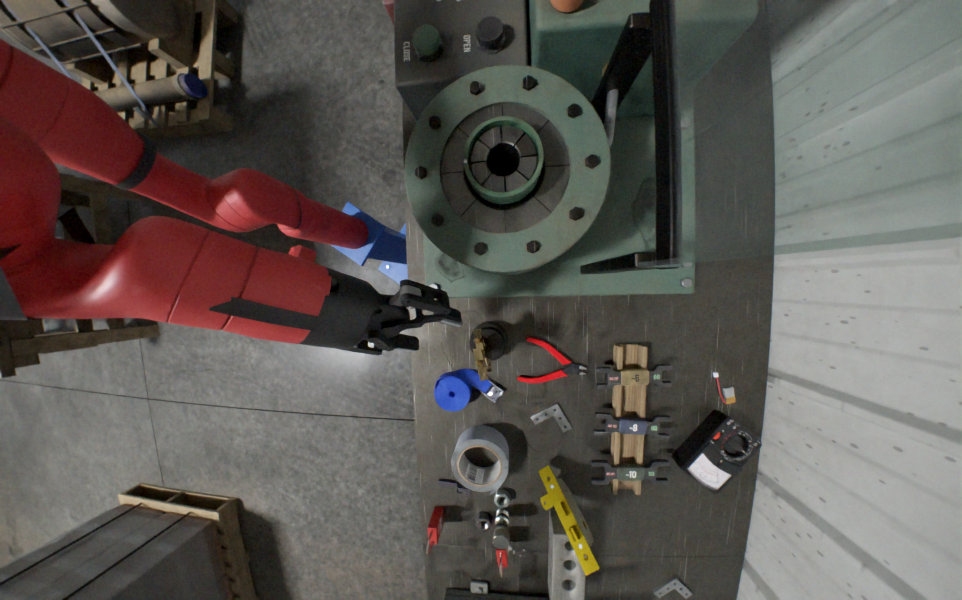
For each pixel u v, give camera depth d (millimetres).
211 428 1569
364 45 1311
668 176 196
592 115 260
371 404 1430
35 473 1841
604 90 289
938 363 233
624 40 225
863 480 295
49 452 1796
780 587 389
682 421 433
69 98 197
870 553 277
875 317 291
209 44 1272
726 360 419
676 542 446
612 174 397
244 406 1527
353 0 1302
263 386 1502
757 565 439
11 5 960
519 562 482
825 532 323
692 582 447
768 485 421
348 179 1364
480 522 477
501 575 404
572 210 263
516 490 473
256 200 364
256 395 1512
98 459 1724
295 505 1535
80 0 944
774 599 391
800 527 370
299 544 1553
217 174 1451
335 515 1506
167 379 1586
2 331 1058
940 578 217
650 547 452
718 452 400
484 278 429
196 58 1306
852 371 317
